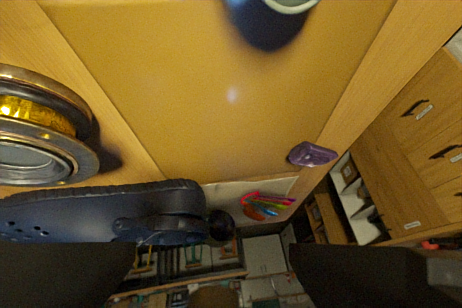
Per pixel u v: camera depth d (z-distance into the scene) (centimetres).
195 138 27.2
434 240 157.4
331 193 312.2
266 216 62.7
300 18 16.7
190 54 17.8
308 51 19.0
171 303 532.0
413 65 22.3
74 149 17.6
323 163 33.7
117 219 30.8
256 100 23.0
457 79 121.0
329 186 316.2
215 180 38.4
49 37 15.9
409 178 151.8
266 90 22.0
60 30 15.6
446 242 157.1
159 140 26.7
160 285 331.3
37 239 30.9
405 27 18.8
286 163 36.4
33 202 31.3
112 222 31.5
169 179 35.4
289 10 12.1
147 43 16.7
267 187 44.3
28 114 17.1
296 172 40.1
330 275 9.6
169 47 17.1
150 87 20.0
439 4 17.8
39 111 17.6
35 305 7.2
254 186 42.5
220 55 18.2
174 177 35.4
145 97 20.9
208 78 19.9
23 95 17.3
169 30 16.1
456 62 121.6
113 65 17.9
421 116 139.4
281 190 46.8
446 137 127.8
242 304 532.8
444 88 126.8
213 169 34.8
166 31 16.1
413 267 6.4
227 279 384.7
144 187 34.3
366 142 186.2
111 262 10.5
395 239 171.1
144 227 30.0
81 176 21.2
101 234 31.0
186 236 37.2
